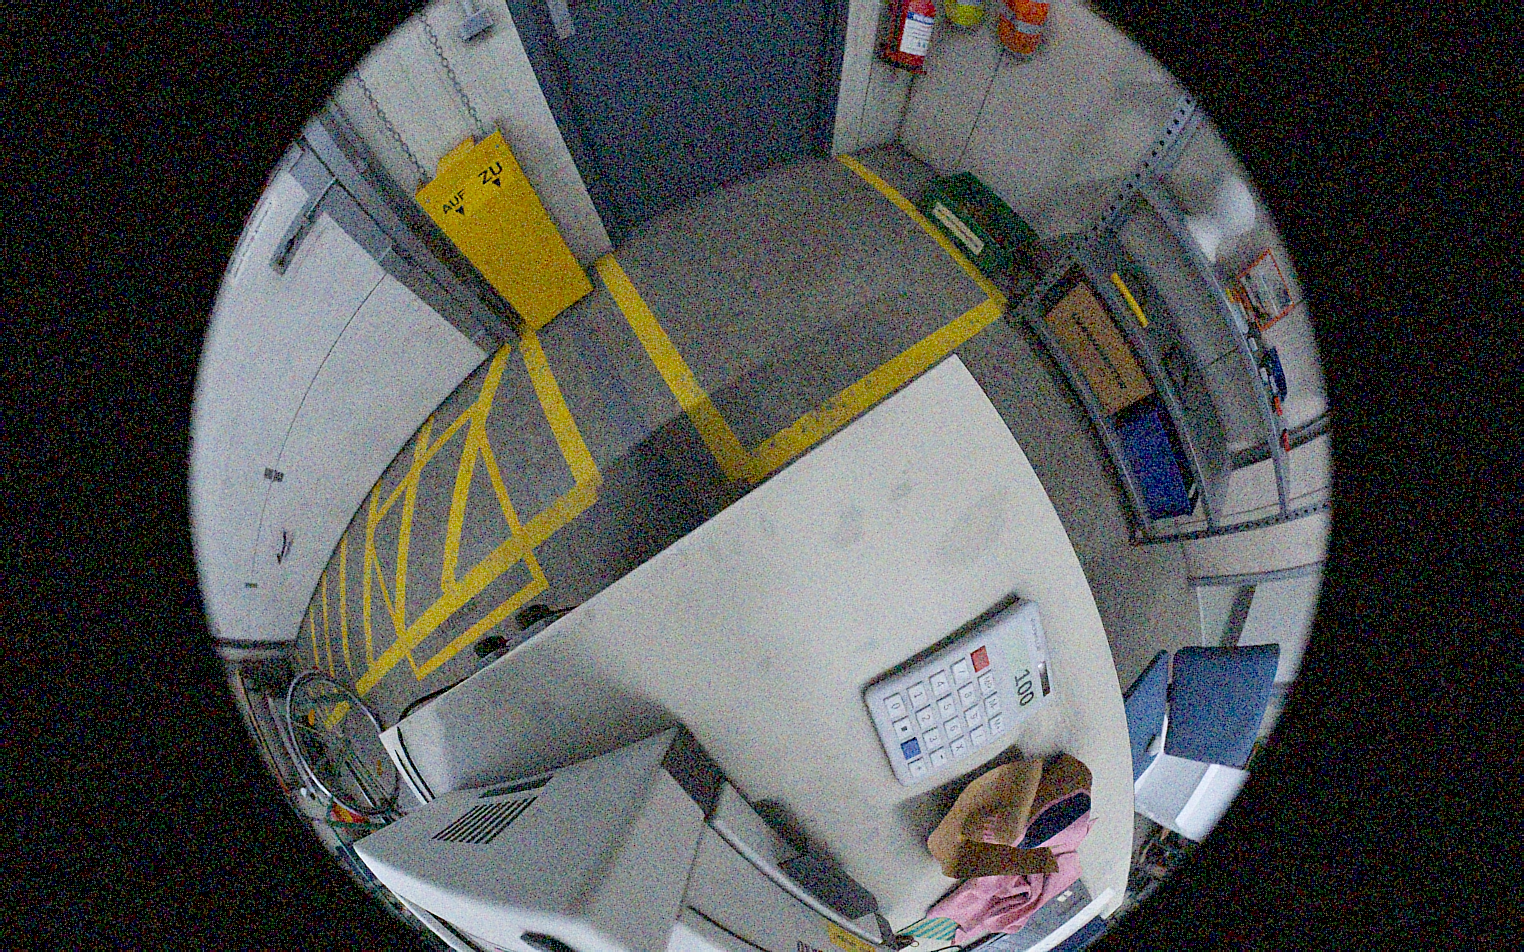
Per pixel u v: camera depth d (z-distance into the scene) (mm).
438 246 651
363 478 967
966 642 228
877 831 212
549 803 146
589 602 253
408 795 763
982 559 253
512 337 1093
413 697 899
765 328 1117
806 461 269
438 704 232
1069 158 651
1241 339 253
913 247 1178
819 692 240
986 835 174
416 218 520
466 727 229
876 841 209
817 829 215
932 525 259
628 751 206
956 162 1132
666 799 147
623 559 1006
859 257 1166
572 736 233
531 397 1098
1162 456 734
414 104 230
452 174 448
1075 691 226
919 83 896
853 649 245
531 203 693
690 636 249
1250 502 465
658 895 80
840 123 1094
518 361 1125
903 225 1199
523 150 615
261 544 451
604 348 1119
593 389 1095
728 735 235
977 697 219
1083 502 1002
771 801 222
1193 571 875
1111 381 845
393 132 232
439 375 994
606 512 1029
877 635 246
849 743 231
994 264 1074
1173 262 520
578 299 1133
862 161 1280
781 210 1213
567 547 1013
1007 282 1155
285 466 517
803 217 1205
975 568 252
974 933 136
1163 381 600
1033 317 996
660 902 76
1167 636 871
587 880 66
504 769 222
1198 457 558
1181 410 583
